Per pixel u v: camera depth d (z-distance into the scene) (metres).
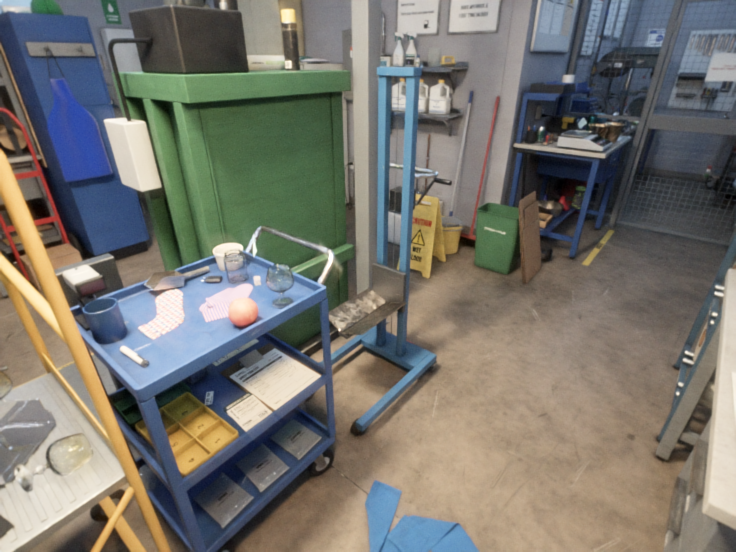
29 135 3.178
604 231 4.145
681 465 1.756
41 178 3.076
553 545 1.468
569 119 3.713
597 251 3.712
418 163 4.084
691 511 0.949
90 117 3.025
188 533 1.157
